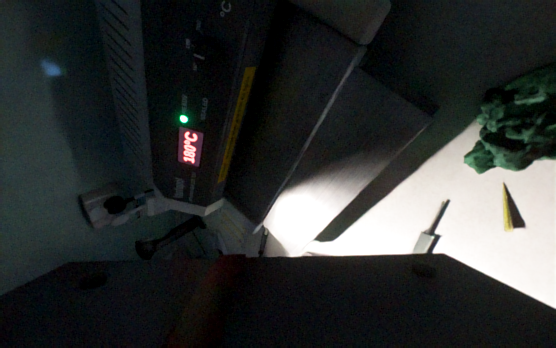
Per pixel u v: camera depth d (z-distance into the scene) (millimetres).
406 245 301
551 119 147
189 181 361
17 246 470
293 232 367
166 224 859
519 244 223
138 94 295
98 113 403
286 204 351
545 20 162
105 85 380
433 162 242
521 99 169
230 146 325
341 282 60
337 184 275
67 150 409
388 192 288
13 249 468
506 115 173
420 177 257
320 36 219
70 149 411
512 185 209
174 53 222
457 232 255
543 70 160
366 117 222
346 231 358
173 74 237
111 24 266
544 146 149
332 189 283
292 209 346
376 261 73
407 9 207
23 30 274
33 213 445
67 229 533
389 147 219
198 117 274
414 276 63
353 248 362
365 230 334
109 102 404
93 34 324
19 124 334
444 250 272
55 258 570
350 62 211
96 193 505
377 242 329
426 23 203
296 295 54
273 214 383
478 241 245
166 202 405
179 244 999
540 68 162
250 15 199
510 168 163
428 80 218
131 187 589
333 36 211
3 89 297
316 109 253
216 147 307
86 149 433
